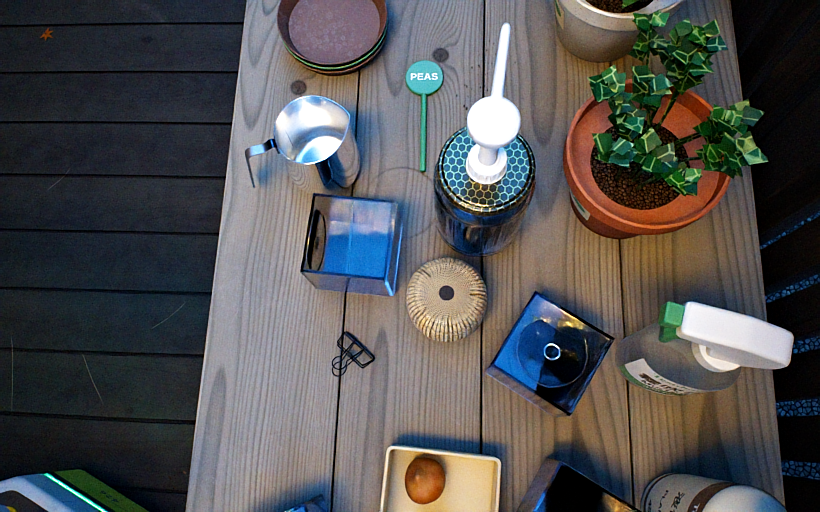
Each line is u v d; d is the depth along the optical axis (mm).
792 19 672
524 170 519
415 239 661
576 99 694
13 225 1576
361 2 717
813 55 629
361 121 700
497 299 640
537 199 666
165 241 1545
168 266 1528
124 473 1404
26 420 1445
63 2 1744
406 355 629
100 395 1453
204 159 1597
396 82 710
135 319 1496
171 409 1437
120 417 1438
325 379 627
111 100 1654
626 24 596
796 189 643
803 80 648
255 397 626
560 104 694
